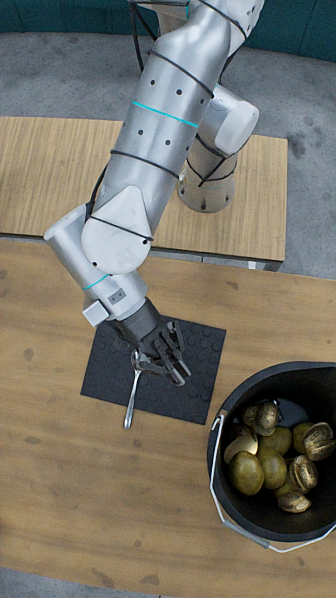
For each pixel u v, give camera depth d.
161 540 1.069
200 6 0.610
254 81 2.205
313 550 1.060
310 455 0.979
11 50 2.255
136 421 1.127
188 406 1.131
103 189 0.702
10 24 2.212
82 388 1.139
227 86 2.197
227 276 1.198
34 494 1.090
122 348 1.159
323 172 2.104
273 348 1.162
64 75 2.213
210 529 1.074
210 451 0.857
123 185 0.683
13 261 1.206
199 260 2.018
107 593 1.739
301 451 1.048
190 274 1.199
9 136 1.424
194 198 1.334
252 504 0.964
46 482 1.096
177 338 0.961
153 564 1.056
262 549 1.062
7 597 1.726
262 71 2.218
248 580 1.046
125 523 1.077
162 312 1.180
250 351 1.161
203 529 1.074
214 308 1.182
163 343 0.935
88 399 1.138
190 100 0.640
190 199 1.349
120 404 1.132
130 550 1.063
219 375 1.149
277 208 1.373
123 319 0.893
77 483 1.096
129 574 1.050
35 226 1.362
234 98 0.978
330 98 2.190
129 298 0.862
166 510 1.084
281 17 1.996
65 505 1.085
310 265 2.015
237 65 2.225
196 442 1.117
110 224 0.686
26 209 1.373
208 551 1.063
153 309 0.904
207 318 1.177
